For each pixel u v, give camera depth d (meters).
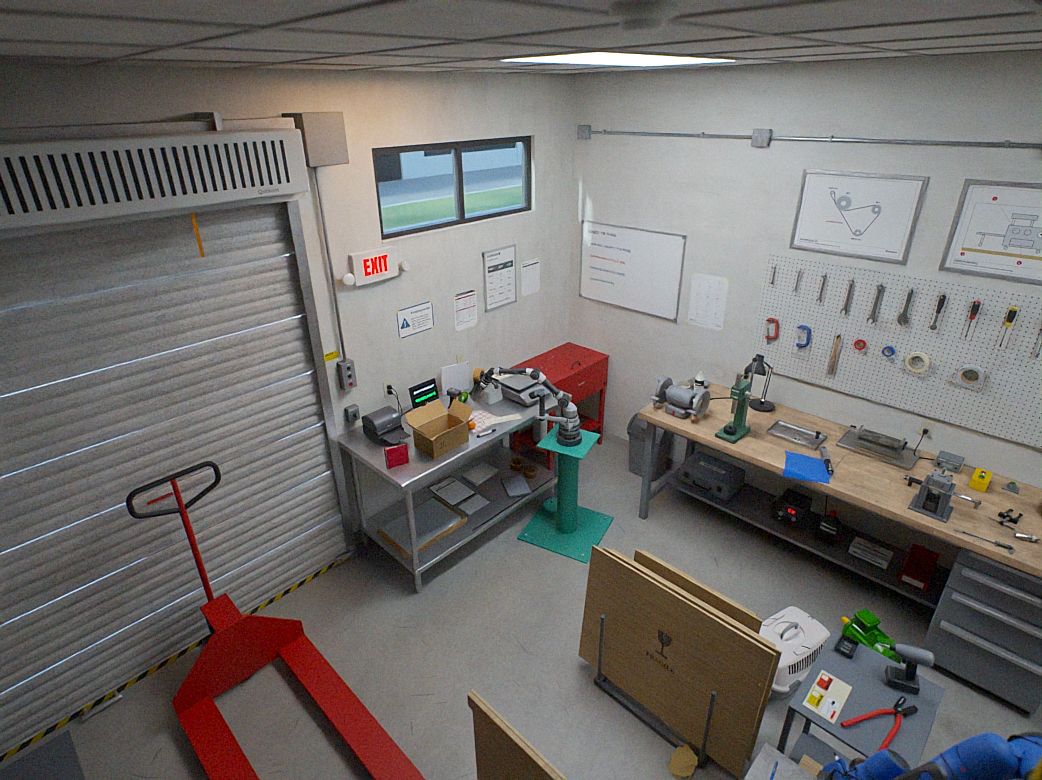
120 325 2.709
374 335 3.774
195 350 2.971
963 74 2.858
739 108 3.640
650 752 2.813
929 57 2.927
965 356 3.193
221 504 3.295
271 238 3.100
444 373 4.203
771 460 3.438
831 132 3.330
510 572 3.896
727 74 3.627
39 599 2.773
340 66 2.849
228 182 2.456
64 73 2.341
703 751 2.705
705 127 3.826
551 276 4.874
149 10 1.042
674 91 3.897
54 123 2.363
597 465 5.005
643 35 1.653
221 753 2.761
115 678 3.132
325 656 3.332
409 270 3.824
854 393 3.665
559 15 1.211
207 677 2.995
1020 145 2.776
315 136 2.912
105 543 2.912
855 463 3.395
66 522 2.769
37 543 2.701
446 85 3.620
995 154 2.867
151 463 2.969
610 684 3.142
